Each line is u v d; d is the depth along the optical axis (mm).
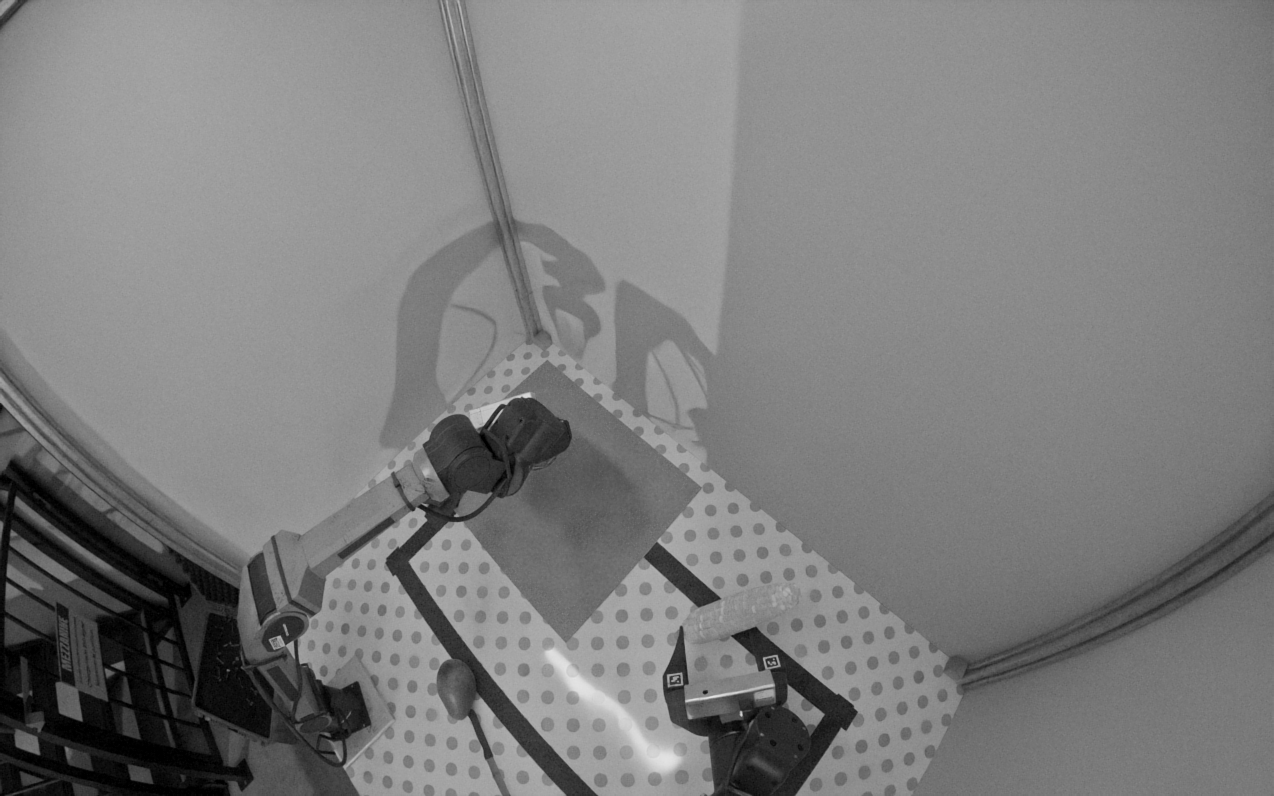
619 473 860
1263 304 108
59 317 248
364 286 667
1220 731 104
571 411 940
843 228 377
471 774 581
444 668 610
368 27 442
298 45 382
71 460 299
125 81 213
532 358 1028
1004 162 236
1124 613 290
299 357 623
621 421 922
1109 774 202
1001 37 184
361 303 678
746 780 324
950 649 619
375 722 606
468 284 845
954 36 208
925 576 572
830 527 683
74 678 484
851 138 317
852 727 597
